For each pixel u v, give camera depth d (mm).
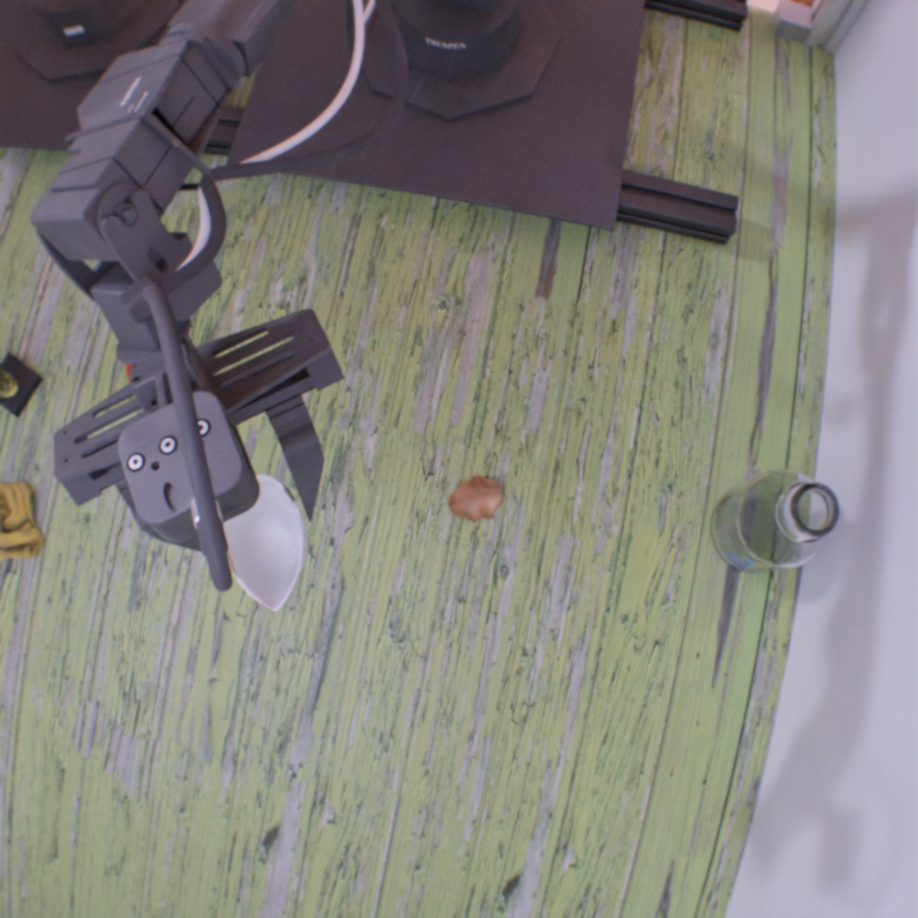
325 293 892
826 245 906
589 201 861
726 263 901
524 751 823
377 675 834
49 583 844
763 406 877
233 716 826
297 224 904
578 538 855
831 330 884
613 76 885
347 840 808
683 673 835
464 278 896
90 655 833
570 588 848
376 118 874
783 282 898
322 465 478
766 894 714
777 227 908
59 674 829
